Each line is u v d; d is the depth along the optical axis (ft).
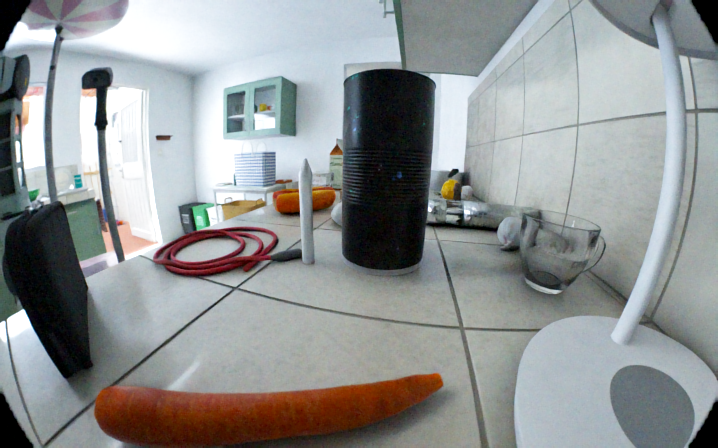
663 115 0.310
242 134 7.131
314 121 7.546
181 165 8.560
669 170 0.198
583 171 0.780
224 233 1.031
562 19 0.701
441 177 2.977
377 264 0.745
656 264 0.230
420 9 1.320
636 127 0.441
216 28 4.822
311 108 7.441
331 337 0.469
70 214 3.238
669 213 0.205
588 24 0.534
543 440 0.171
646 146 0.408
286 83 6.656
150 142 6.807
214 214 8.093
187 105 8.204
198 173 9.333
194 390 0.287
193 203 9.053
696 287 0.202
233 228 1.138
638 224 0.463
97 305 0.407
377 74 0.589
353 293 0.646
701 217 0.207
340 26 5.611
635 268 0.459
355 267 0.787
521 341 0.424
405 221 0.711
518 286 0.660
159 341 0.370
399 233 0.717
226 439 0.192
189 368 0.329
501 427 0.244
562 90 0.871
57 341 0.180
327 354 0.420
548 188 1.093
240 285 0.653
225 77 7.786
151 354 0.334
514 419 0.238
